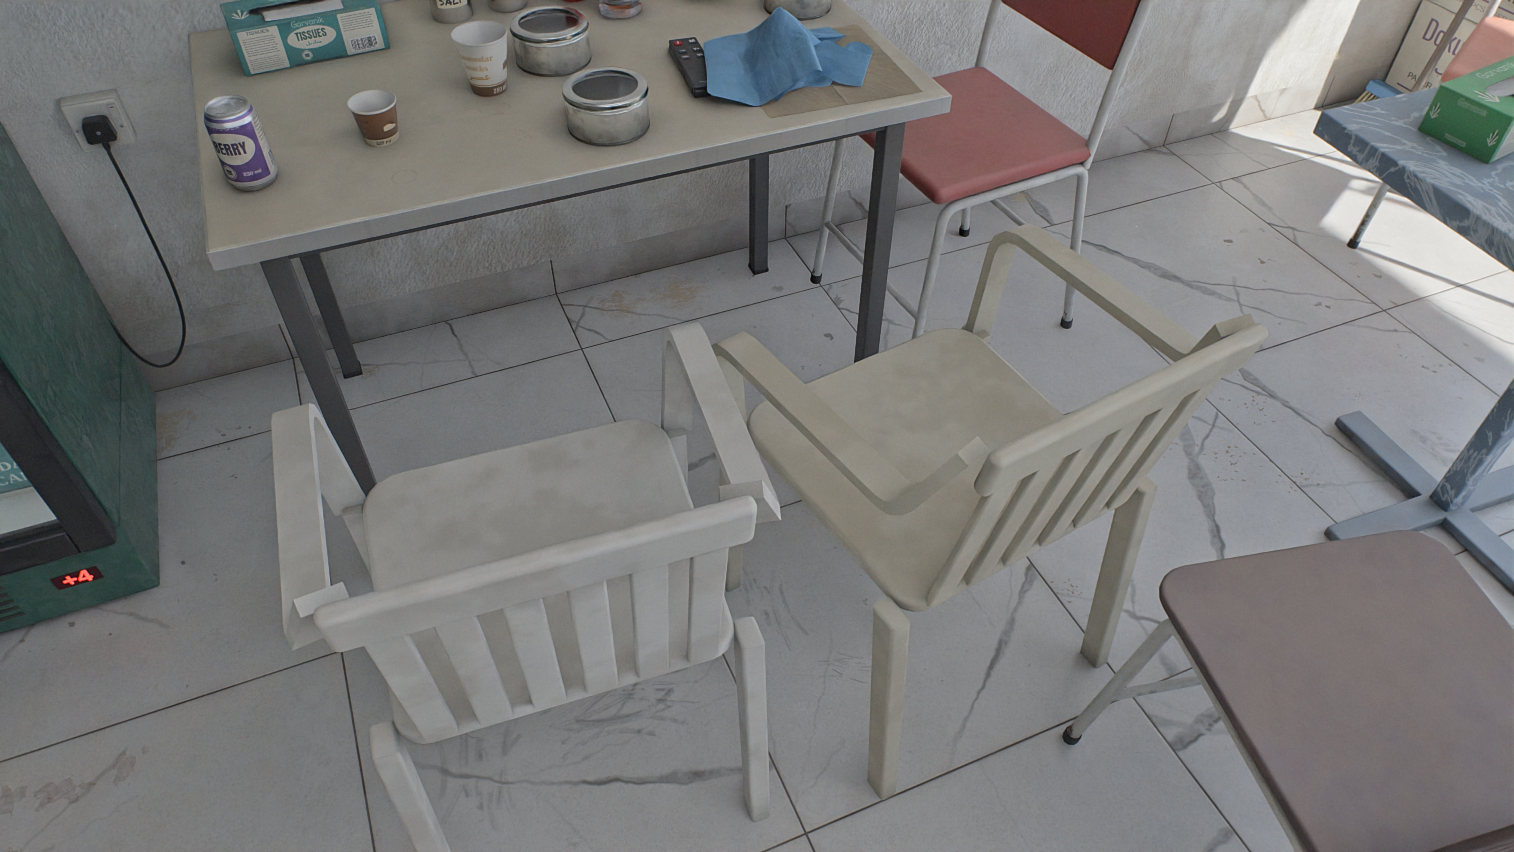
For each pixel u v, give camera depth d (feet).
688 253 8.346
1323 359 7.642
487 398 7.250
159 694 5.595
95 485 5.401
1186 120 9.678
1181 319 7.953
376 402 7.210
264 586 6.102
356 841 5.044
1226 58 9.345
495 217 7.422
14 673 5.675
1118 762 5.379
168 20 5.771
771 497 3.534
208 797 5.192
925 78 5.478
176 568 6.187
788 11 5.929
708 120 5.140
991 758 5.387
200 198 6.492
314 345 5.008
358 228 4.525
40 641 5.820
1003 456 3.405
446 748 5.392
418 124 5.081
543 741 5.426
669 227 8.099
